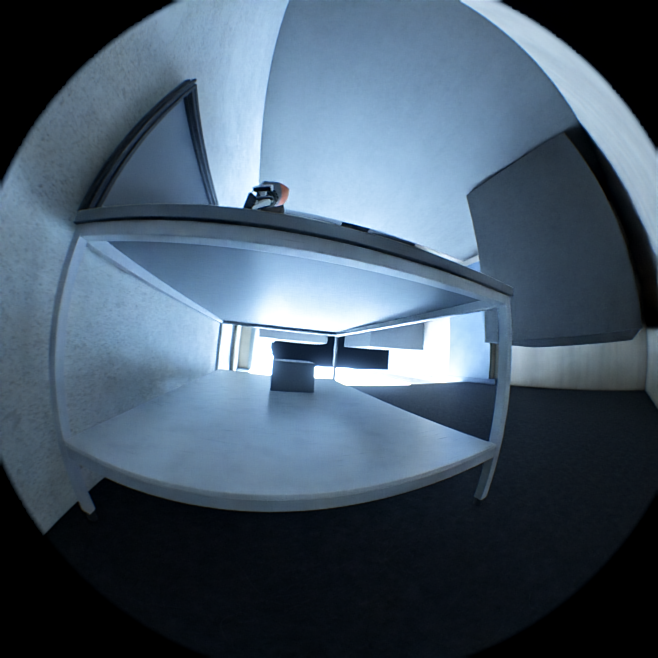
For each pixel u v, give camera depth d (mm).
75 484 117
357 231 359
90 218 197
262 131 1684
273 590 170
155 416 452
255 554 265
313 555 292
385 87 1117
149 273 523
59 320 174
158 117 261
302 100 1318
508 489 454
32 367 112
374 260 374
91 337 334
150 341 692
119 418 347
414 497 534
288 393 1128
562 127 687
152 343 710
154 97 226
